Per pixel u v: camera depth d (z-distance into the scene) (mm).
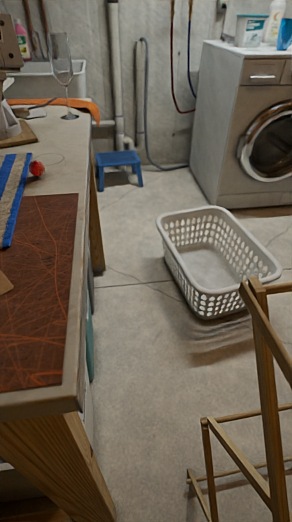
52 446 338
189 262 1687
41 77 1658
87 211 515
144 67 2198
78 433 364
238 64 1534
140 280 1580
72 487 478
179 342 1292
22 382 265
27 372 273
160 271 1635
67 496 515
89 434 867
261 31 1633
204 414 1066
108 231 1919
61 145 717
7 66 411
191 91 2356
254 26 1606
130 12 1972
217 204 2057
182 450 979
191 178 2521
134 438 1005
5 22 394
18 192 526
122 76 2216
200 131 2245
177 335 1319
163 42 2111
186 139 2614
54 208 492
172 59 2069
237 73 1554
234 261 1578
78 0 1894
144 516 853
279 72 1538
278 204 2135
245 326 1360
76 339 302
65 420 300
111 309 1428
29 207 494
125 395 1115
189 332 1332
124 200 2227
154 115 2438
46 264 386
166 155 2687
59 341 298
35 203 504
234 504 875
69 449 354
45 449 342
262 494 403
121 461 954
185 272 1243
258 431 1025
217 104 1864
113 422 1042
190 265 1668
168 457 964
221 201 2045
